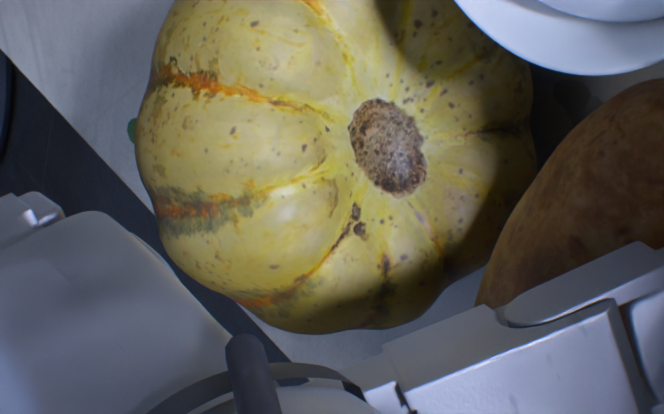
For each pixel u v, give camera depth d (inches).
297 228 14.14
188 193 14.41
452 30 14.56
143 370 9.94
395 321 15.11
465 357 10.32
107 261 10.88
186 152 14.24
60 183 99.69
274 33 14.02
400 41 14.57
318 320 14.78
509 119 14.82
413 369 10.43
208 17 14.42
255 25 14.07
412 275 14.72
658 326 10.51
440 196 14.75
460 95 14.65
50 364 10.09
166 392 9.79
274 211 14.09
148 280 10.63
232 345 9.22
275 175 14.04
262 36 14.02
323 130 14.30
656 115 12.50
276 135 13.99
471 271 15.20
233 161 14.01
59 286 10.72
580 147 12.84
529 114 15.21
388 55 14.56
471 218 14.73
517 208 13.55
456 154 14.76
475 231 14.76
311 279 14.51
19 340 10.33
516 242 13.13
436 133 14.78
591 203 12.52
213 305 85.71
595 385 10.31
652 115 12.51
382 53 14.52
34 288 10.80
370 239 14.63
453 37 14.57
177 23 14.86
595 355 10.26
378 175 14.74
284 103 14.14
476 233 14.77
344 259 14.49
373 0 14.29
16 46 25.87
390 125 14.76
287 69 14.01
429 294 14.88
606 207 12.44
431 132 14.78
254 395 8.39
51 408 9.91
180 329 10.22
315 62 14.09
